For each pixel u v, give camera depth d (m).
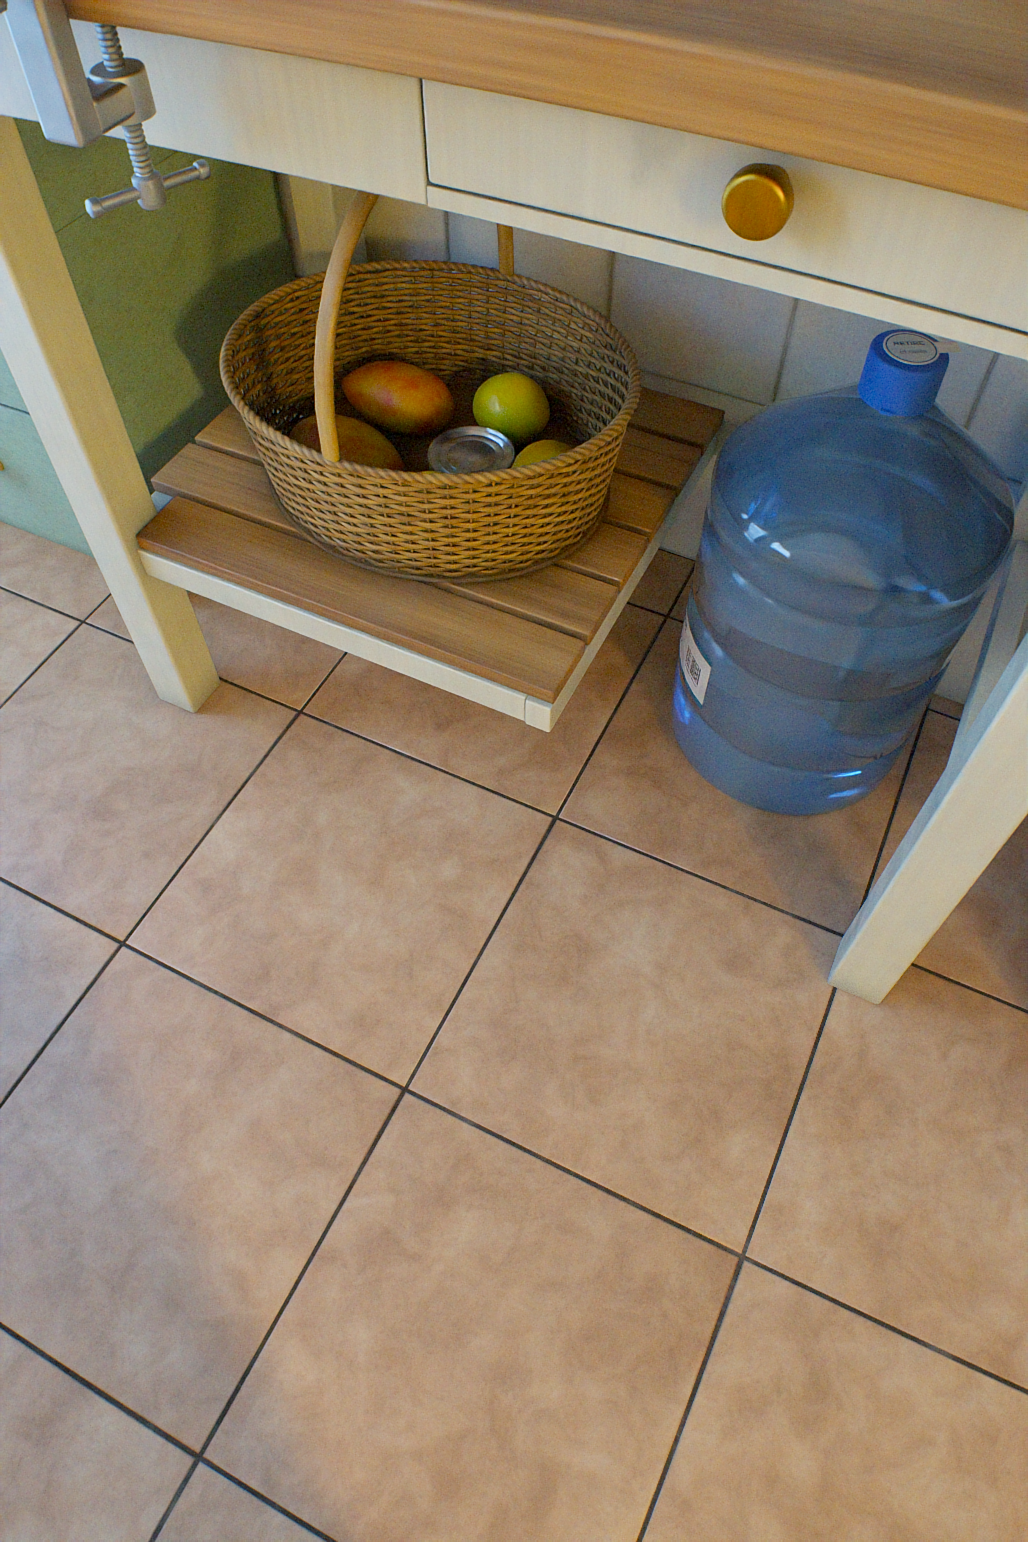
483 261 1.132
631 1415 0.788
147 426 1.119
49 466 1.134
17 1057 0.955
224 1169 0.898
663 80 0.373
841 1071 0.948
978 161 0.346
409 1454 0.773
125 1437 0.777
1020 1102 0.929
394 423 1.012
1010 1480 0.757
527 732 1.176
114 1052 0.959
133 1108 0.928
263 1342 0.819
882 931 0.881
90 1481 0.759
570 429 1.049
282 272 1.230
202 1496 0.755
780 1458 0.770
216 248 1.108
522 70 0.393
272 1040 0.966
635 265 1.053
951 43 0.363
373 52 0.413
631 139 0.471
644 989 0.996
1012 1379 0.798
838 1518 0.746
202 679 1.177
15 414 1.085
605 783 1.135
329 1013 0.982
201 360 1.158
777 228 0.444
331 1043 0.965
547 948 1.021
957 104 0.335
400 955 1.017
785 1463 0.768
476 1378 0.804
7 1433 0.777
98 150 0.914
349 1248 0.860
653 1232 0.868
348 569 0.948
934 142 0.347
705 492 1.241
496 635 0.900
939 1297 0.835
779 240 0.477
